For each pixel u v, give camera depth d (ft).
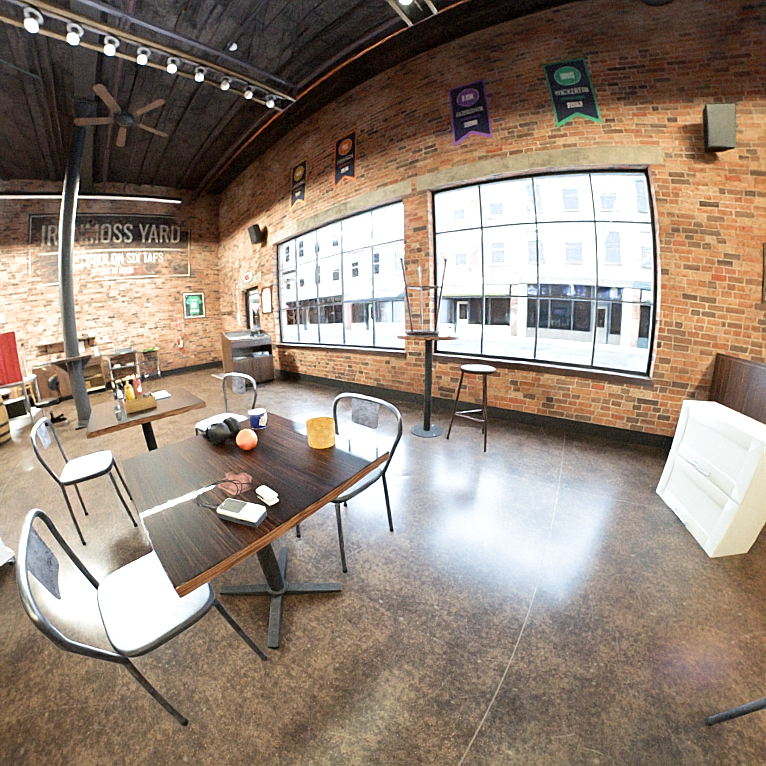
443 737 1.470
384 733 1.560
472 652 2.482
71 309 8.144
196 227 21.350
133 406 4.351
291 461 2.903
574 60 4.811
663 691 1.151
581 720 1.269
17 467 4.916
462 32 6.411
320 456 3.029
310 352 17.067
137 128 9.466
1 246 8.095
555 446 7.916
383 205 12.158
